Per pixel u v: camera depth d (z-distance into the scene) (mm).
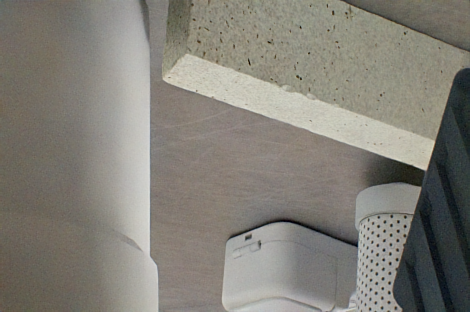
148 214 405
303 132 587
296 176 647
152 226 763
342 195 667
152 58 527
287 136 595
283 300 710
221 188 679
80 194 367
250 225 738
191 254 814
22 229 353
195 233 767
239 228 746
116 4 403
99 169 376
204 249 799
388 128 458
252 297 726
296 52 442
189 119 588
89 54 387
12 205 357
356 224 641
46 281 349
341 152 607
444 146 96
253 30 434
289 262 710
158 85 554
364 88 454
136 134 398
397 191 616
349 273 739
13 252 349
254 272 726
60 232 356
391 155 484
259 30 435
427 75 472
